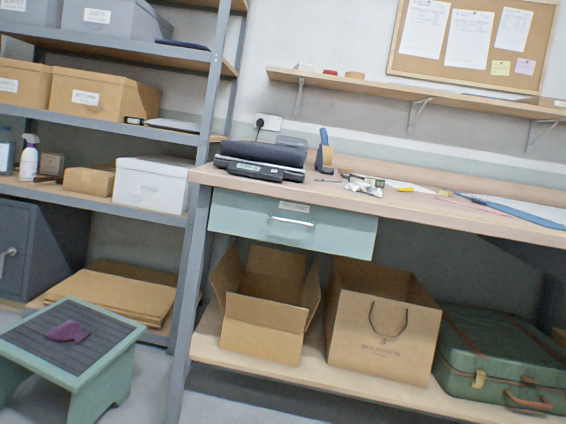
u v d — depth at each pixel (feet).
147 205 4.155
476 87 5.009
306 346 3.781
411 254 5.214
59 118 4.139
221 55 3.976
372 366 3.465
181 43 4.091
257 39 5.244
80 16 4.104
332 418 3.605
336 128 5.212
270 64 5.247
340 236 2.765
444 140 5.086
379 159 5.181
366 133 5.177
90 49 4.874
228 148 2.999
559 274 3.093
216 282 3.599
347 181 3.805
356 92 5.101
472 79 4.973
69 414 2.696
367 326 3.451
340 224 2.760
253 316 3.384
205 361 3.334
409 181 5.090
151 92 4.939
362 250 2.756
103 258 5.645
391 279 4.364
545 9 4.841
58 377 2.649
